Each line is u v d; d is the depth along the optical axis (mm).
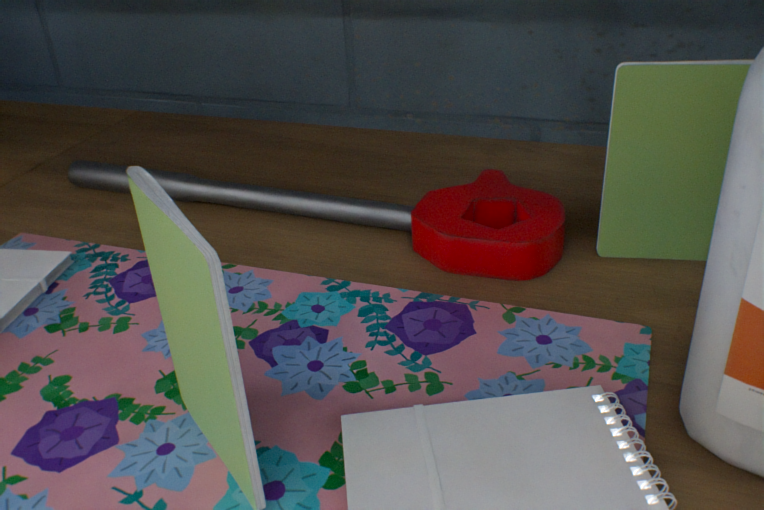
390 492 340
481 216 562
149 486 363
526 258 499
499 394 408
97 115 866
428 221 528
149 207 327
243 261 552
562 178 649
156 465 375
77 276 544
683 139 479
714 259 328
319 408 406
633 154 489
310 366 438
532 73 737
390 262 540
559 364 428
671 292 487
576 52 713
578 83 727
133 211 636
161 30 858
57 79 947
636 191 502
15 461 383
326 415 401
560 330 456
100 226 615
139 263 556
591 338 448
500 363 432
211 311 294
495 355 438
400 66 781
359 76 802
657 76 461
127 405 416
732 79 455
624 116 477
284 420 399
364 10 764
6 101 933
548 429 368
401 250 554
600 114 734
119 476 370
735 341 323
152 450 385
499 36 730
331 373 432
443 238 511
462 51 750
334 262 544
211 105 886
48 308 508
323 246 566
